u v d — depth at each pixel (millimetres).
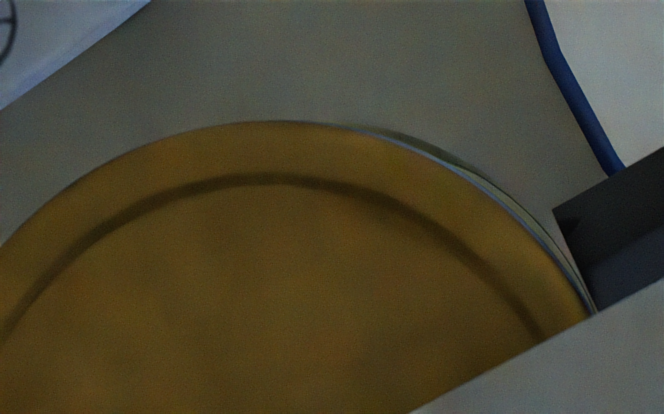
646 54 247
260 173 110
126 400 110
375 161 110
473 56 294
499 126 292
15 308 110
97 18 302
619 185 124
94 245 110
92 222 110
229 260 110
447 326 109
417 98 297
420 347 109
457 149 295
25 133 324
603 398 71
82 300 110
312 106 304
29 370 110
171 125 314
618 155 239
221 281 110
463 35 295
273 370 110
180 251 110
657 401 68
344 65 302
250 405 110
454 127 295
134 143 316
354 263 110
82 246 110
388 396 109
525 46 291
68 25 302
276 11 307
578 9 244
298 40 305
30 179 324
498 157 292
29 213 324
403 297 110
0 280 110
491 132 293
